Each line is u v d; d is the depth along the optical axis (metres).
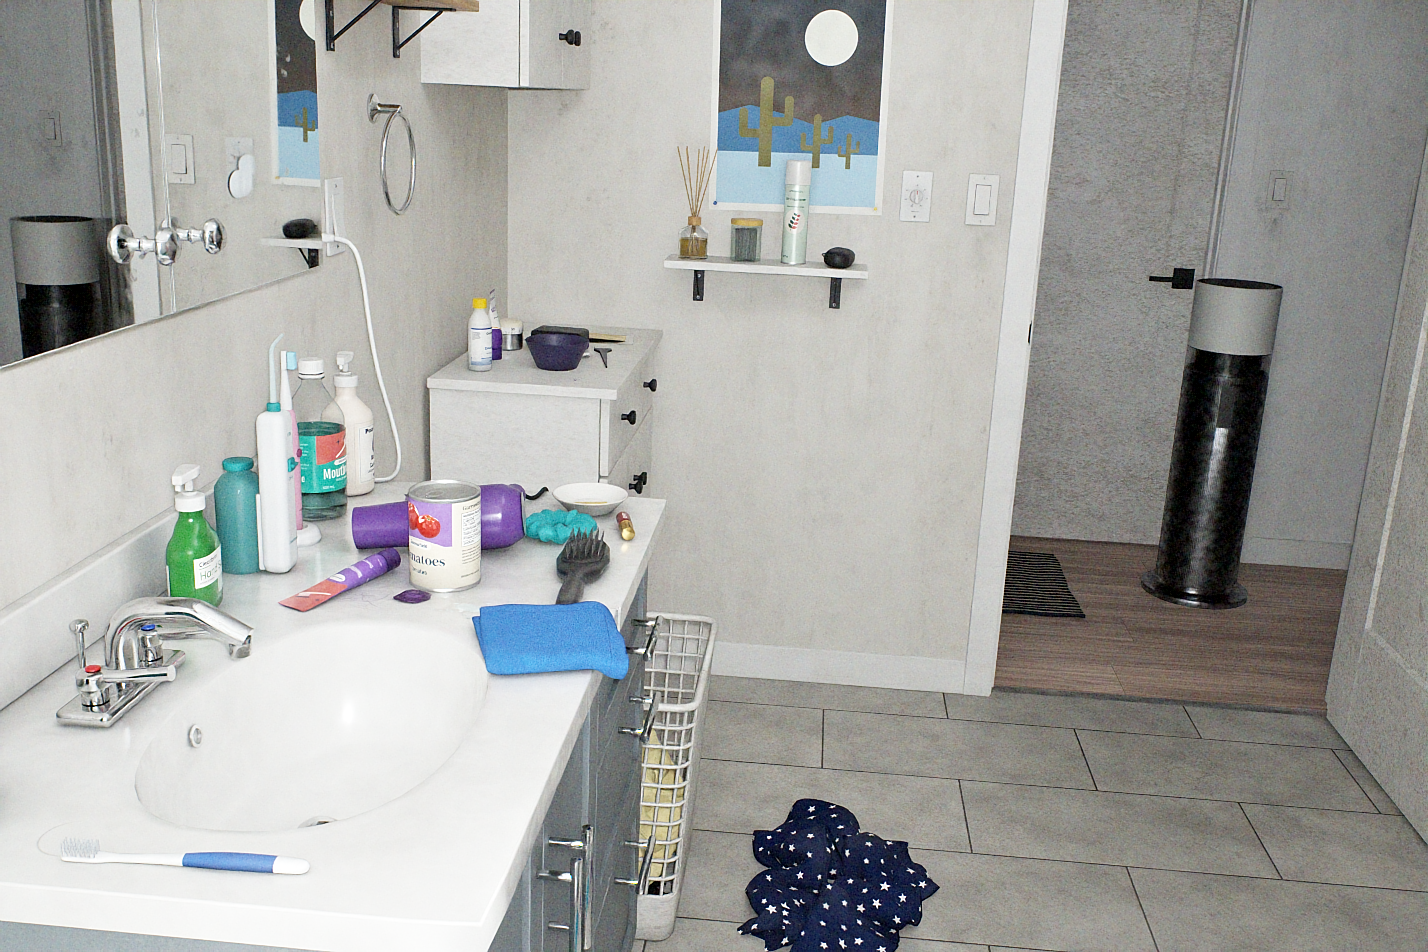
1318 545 4.418
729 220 3.107
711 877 2.520
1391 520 3.016
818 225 3.092
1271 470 4.377
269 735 1.418
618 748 1.865
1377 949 2.393
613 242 3.144
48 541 1.333
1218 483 3.949
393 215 2.323
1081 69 4.185
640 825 2.317
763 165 3.064
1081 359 4.425
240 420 1.760
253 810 1.352
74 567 1.370
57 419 1.335
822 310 3.144
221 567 1.508
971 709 3.275
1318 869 2.642
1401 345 3.005
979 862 2.612
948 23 2.951
